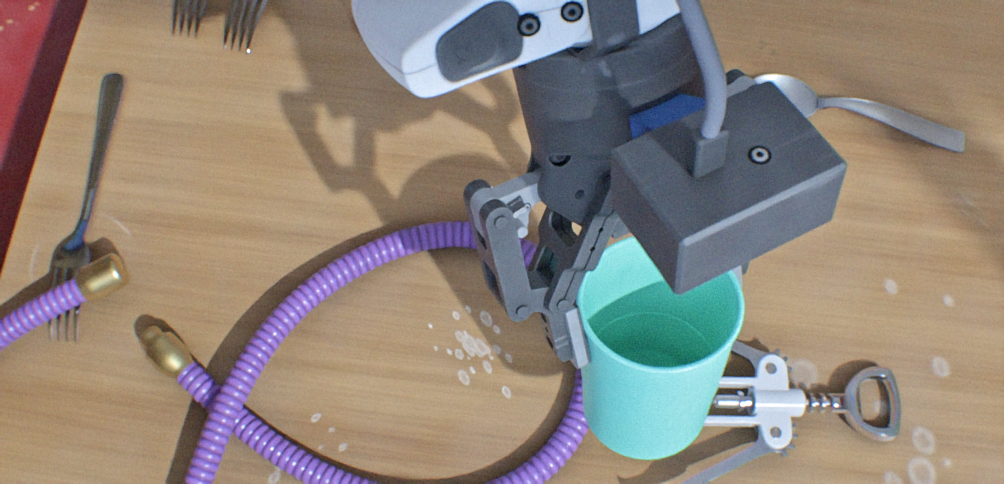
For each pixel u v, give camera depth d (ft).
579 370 2.048
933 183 2.261
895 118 2.272
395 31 1.151
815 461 2.034
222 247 2.167
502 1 1.124
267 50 2.340
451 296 2.141
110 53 2.330
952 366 2.110
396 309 2.128
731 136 1.154
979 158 2.287
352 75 2.321
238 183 2.220
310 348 2.094
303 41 2.350
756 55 2.365
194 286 2.135
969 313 2.153
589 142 1.294
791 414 2.015
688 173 1.128
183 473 1.996
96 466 1.995
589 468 2.021
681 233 1.084
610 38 1.153
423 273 2.157
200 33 2.353
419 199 2.216
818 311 2.147
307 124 2.274
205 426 1.930
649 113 1.249
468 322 2.122
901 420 2.067
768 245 1.170
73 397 2.043
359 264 2.099
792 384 2.090
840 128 2.303
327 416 2.045
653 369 1.483
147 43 2.341
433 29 1.118
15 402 2.035
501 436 2.040
